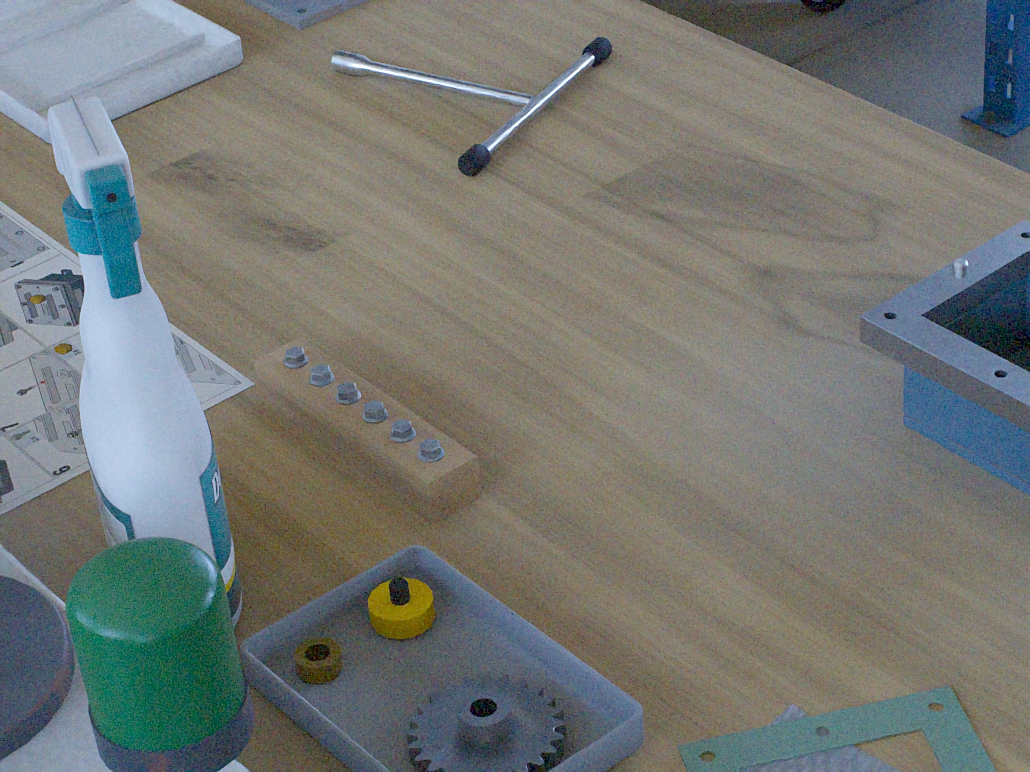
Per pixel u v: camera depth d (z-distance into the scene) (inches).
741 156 58.17
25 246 57.17
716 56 62.60
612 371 51.02
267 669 42.64
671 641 43.76
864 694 42.19
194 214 57.83
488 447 49.11
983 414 46.46
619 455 48.55
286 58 64.37
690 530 46.38
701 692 42.56
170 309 54.37
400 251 55.69
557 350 51.83
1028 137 120.24
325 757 41.89
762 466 47.89
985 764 40.39
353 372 51.72
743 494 47.19
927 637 43.30
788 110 59.91
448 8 66.15
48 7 68.04
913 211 55.49
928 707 41.78
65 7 67.94
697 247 54.87
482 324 52.89
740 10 134.23
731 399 49.86
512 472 48.35
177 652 26.80
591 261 54.71
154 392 41.84
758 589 44.78
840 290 52.96
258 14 66.78
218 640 27.27
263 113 61.86
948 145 57.91
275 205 57.89
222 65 63.72
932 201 55.80
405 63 63.58
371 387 49.41
